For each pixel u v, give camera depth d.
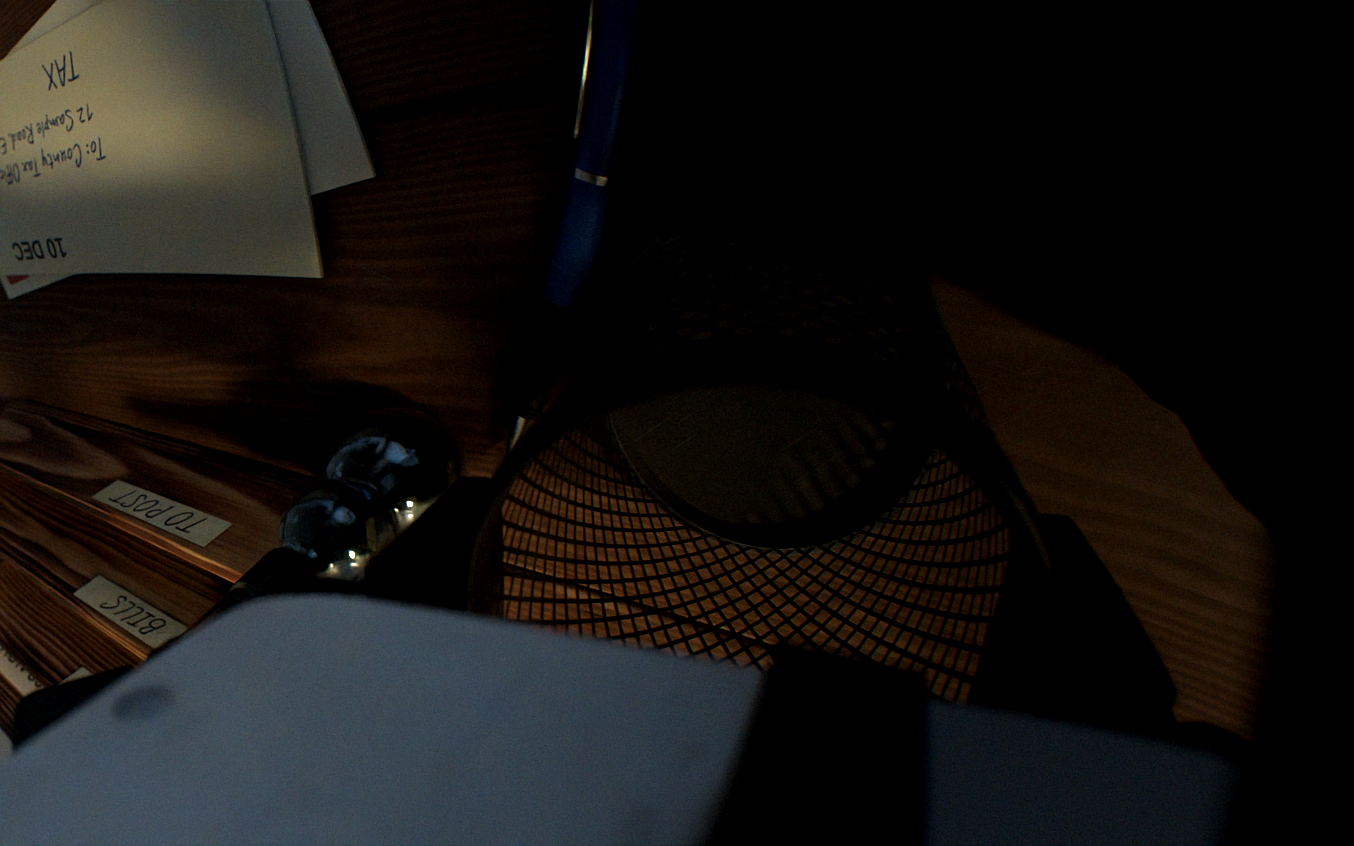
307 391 0.211
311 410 0.214
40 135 0.249
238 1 0.141
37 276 0.320
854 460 0.063
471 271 0.136
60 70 0.216
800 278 0.064
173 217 0.214
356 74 0.132
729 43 0.057
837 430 0.066
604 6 0.070
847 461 0.065
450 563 0.081
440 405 0.166
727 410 0.088
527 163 0.109
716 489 0.097
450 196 0.131
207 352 0.247
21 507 0.375
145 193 0.219
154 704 0.053
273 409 0.231
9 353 0.405
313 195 0.167
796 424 0.074
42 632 0.334
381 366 0.178
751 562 0.085
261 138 0.165
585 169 0.091
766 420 0.080
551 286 0.112
